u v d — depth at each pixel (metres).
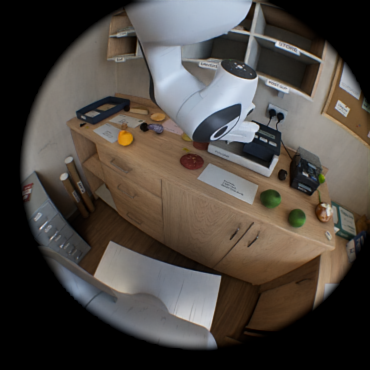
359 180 0.662
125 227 1.262
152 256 1.122
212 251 0.837
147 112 0.941
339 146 0.662
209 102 0.246
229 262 0.844
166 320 0.092
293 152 0.811
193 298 0.366
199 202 0.624
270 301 0.707
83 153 1.072
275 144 0.646
